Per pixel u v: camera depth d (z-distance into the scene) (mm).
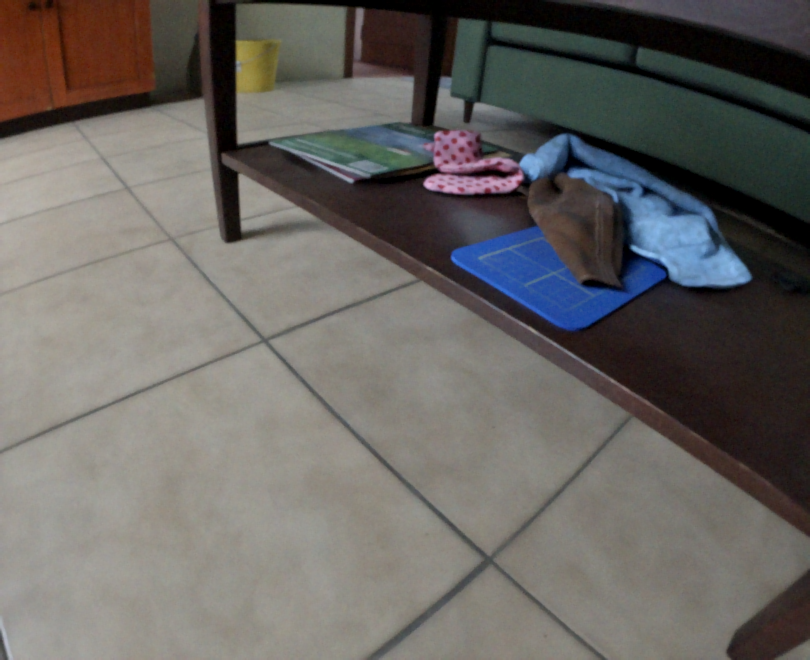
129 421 394
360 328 544
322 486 366
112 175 949
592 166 549
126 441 376
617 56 1108
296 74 2383
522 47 1527
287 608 282
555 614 291
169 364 463
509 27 1313
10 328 480
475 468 395
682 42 462
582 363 289
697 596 298
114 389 424
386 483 375
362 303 590
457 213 470
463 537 341
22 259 618
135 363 458
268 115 1528
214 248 678
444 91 2412
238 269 632
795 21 135
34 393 403
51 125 1440
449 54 3116
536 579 313
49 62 1287
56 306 526
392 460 395
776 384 285
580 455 414
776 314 374
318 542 325
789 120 945
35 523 295
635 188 540
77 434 372
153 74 1587
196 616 267
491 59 1428
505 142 1444
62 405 397
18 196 841
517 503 368
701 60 455
